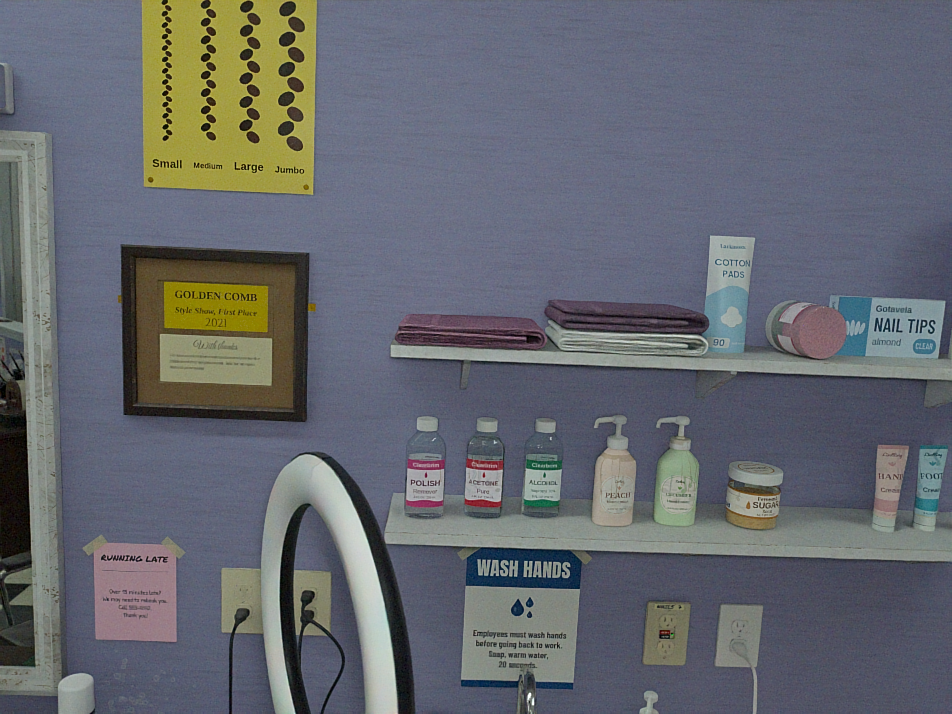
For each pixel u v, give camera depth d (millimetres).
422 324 1181
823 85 1337
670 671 1485
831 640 1486
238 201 1336
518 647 1465
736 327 1260
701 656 1483
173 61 1297
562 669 1475
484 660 1467
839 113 1345
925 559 1254
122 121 1311
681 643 1472
